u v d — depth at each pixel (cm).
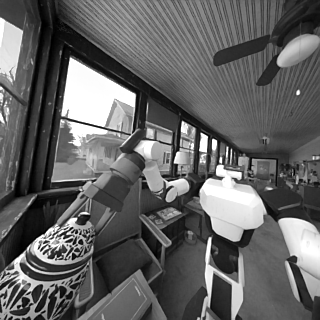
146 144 31.2
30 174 84.1
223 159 508.0
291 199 39.9
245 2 75.7
